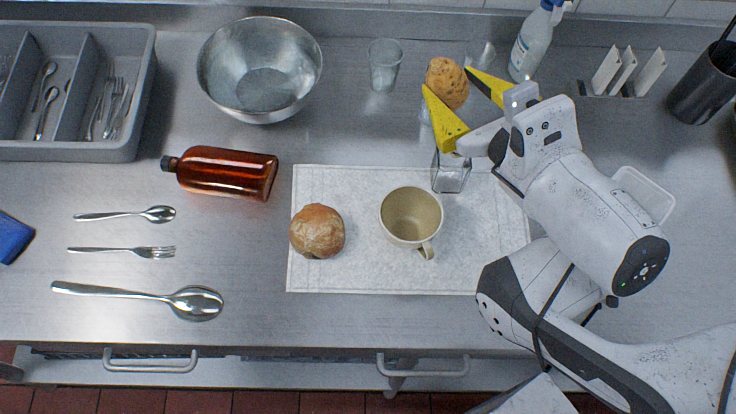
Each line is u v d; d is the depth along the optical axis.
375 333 0.898
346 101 1.107
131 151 0.996
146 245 0.948
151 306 0.901
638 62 1.193
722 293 0.956
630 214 0.494
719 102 1.047
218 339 0.882
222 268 0.936
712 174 1.069
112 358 1.485
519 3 1.125
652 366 0.436
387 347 0.889
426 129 1.085
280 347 0.887
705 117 1.092
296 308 0.911
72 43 1.096
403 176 1.032
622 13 1.145
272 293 0.920
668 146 1.094
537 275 0.569
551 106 0.533
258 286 0.925
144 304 0.902
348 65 1.150
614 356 0.463
